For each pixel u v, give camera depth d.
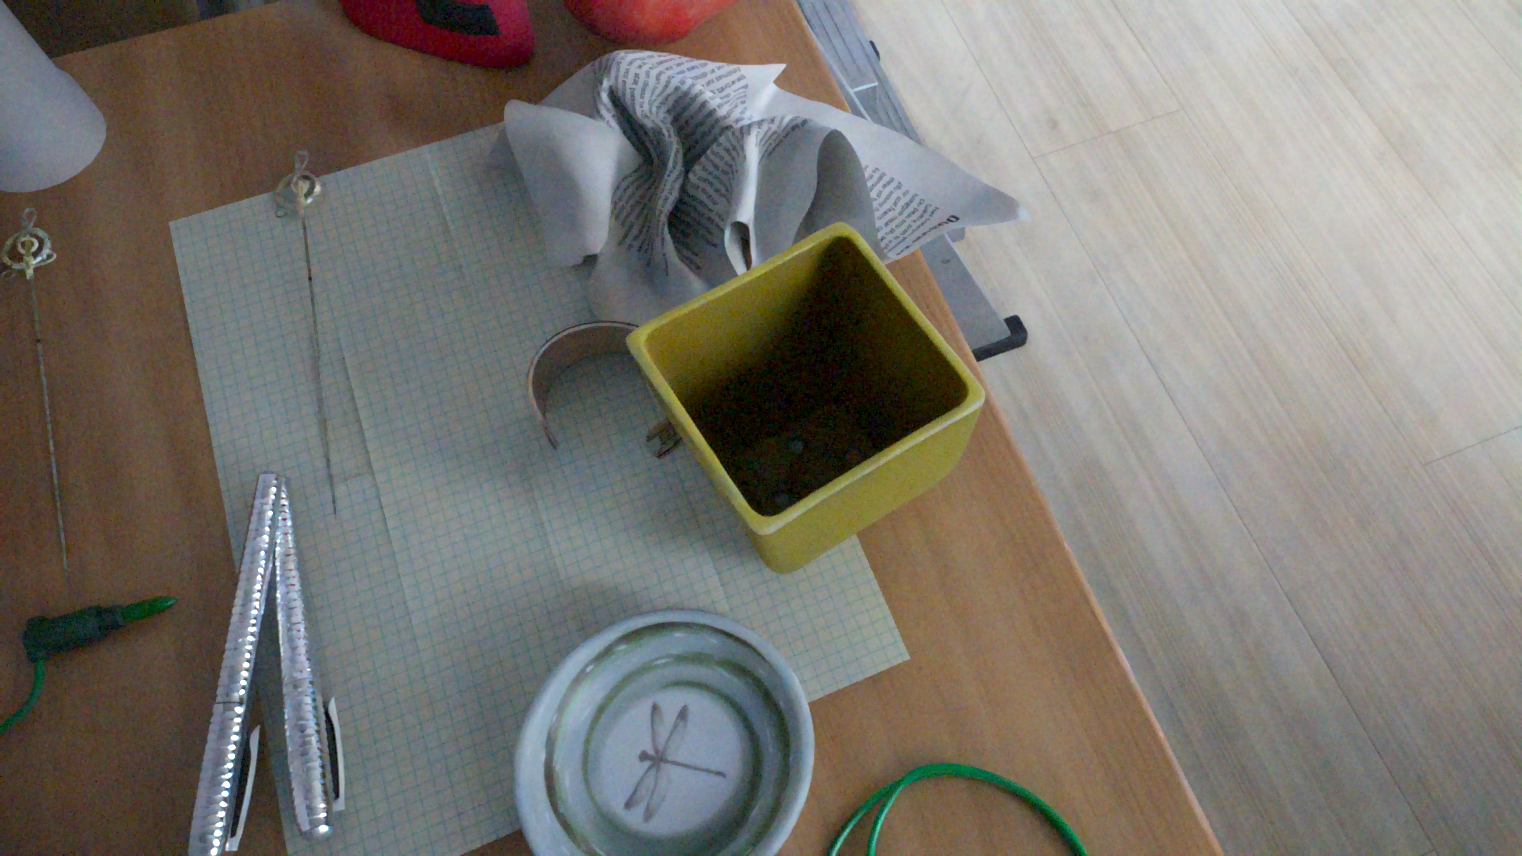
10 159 0.554
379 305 0.544
